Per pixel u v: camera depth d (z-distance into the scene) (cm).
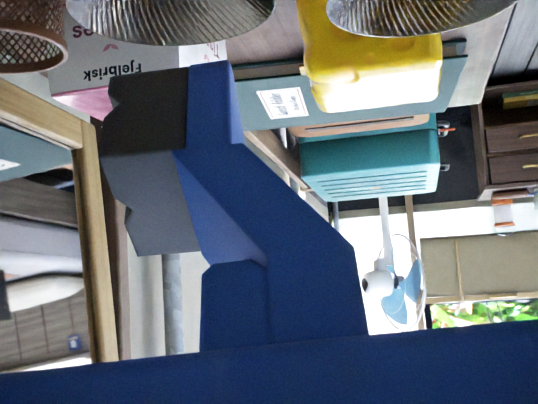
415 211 391.4
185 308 139.2
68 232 73.2
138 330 118.5
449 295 375.3
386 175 200.0
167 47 55.3
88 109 61.8
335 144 194.0
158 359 5.2
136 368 5.1
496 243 372.2
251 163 7.4
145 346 120.5
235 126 8.5
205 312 6.1
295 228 6.7
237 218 6.9
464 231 385.8
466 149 390.4
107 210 81.7
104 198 81.9
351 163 192.5
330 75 54.6
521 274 369.2
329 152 194.0
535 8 268.4
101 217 79.5
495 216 351.1
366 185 216.6
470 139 390.7
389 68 53.9
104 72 56.5
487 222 383.0
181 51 55.5
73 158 77.1
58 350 67.6
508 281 370.2
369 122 167.0
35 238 66.7
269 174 7.3
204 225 8.1
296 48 75.9
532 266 368.4
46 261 68.0
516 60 327.0
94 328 75.5
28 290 64.1
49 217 69.9
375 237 394.7
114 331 78.1
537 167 328.7
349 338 5.1
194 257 147.9
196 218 8.3
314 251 6.4
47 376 5.1
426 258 378.3
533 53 320.5
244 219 6.8
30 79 89.6
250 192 7.1
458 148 391.5
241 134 9.4
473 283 373.6
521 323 5.1
